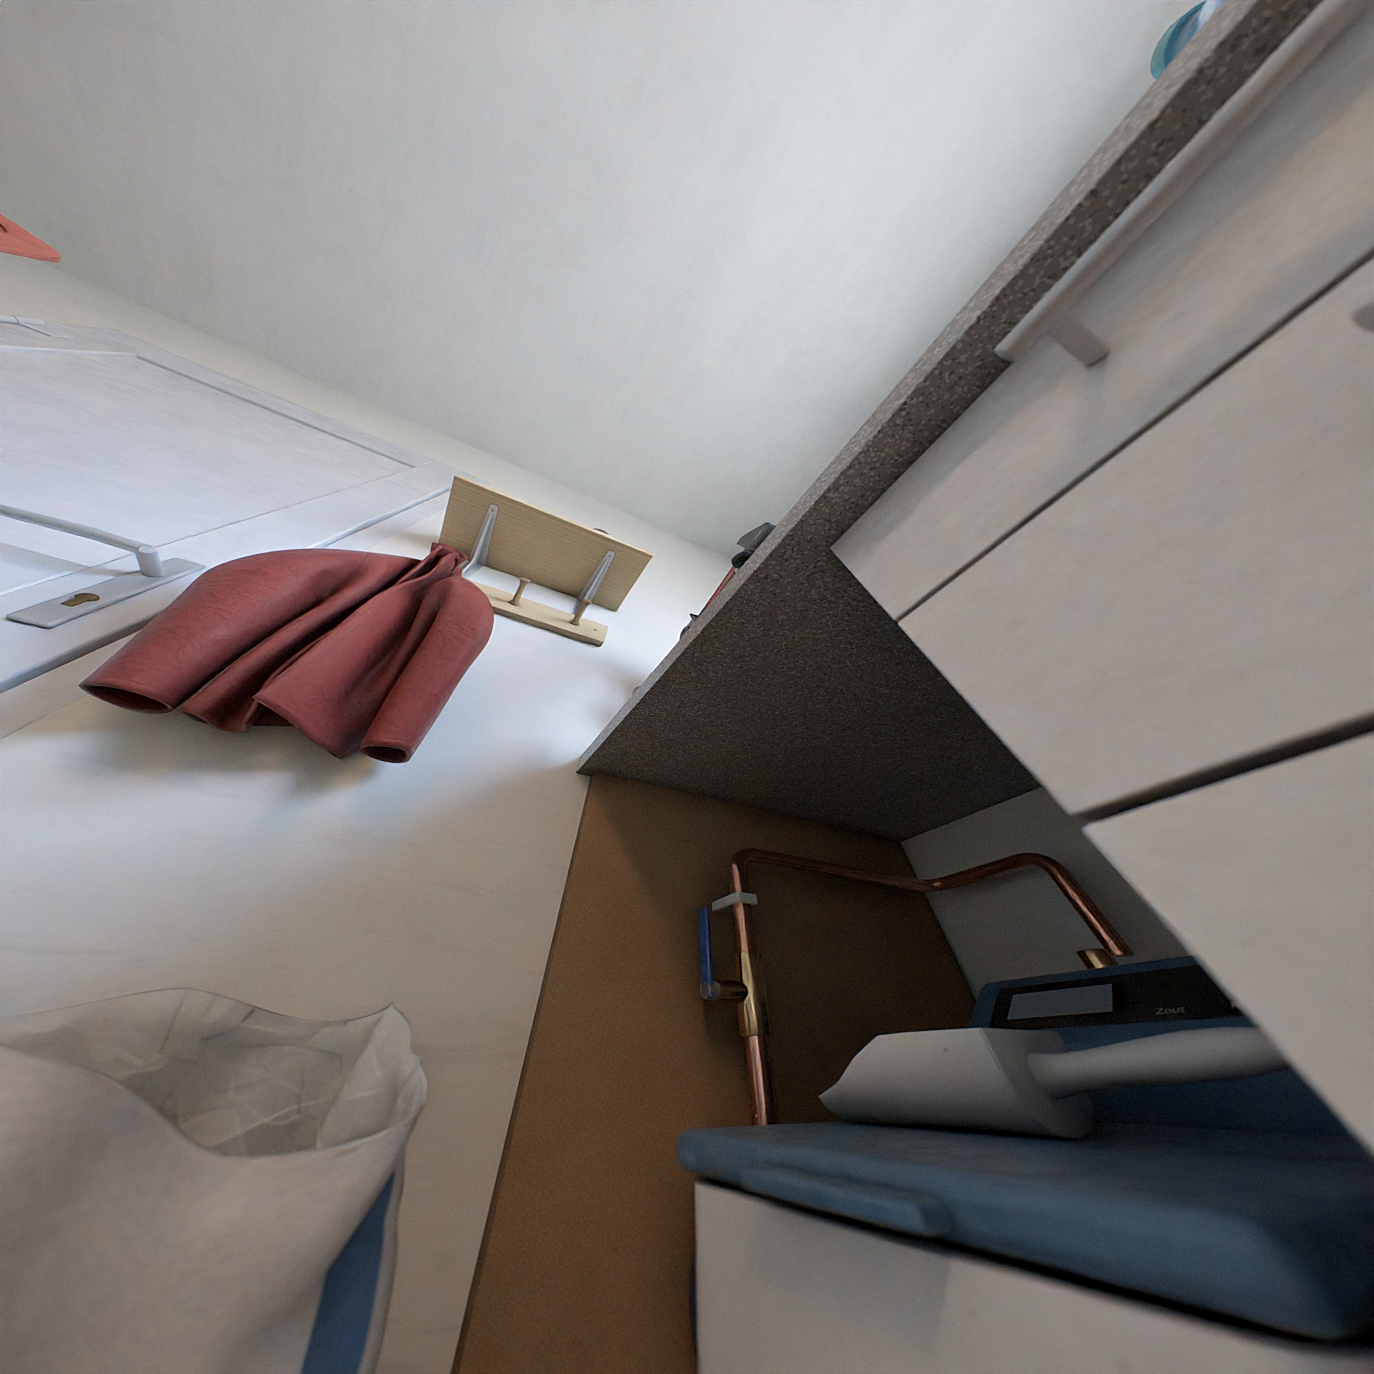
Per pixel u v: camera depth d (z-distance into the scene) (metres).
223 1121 0.235
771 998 0.483
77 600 0.496
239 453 0.906
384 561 0.626
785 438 1.574
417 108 1.033
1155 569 0.147
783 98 1.024
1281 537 0.123
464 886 0.455
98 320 1.100
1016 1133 0.231
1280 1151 0.184
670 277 1.254
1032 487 0.207
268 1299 0.155
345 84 1.008
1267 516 0.128
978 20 0.949
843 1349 0.154
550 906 0.476
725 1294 0.196
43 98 1.021
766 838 0.669
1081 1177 0.140
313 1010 0.341
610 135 1.064
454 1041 0.362
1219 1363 0.098
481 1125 0.332
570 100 1.025
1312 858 0.095
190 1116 0.234
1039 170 1.107
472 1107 0.338
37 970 0.301
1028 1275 0.128
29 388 0.779
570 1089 0.356
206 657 0.447
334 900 0.400
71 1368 0.133
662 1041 0.408
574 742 0.679
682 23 0.950
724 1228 0.211
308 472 0.964
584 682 0.805
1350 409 0.123
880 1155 0.178
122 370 0.963
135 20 0.946
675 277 1.254
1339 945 0.087
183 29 0.954
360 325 1.333
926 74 1.000
